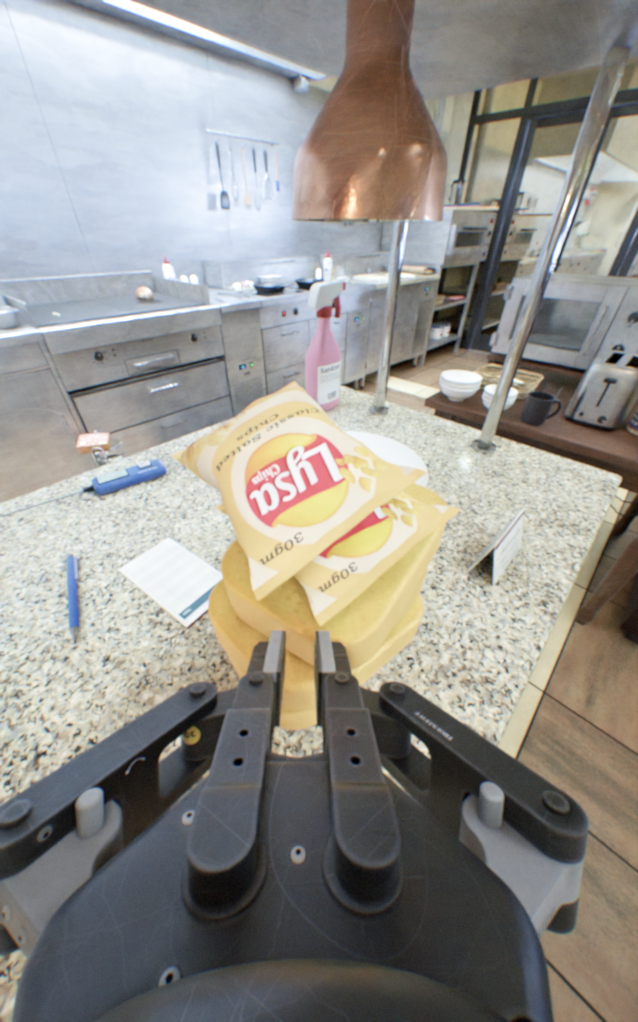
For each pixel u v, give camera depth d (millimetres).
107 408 1819
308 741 299
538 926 66
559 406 1144
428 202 338
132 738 93
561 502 565
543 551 478
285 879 63
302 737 301
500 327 1492
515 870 71
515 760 89
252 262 2548
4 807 73
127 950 53
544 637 378
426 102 3367
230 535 498
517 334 565
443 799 95
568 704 1174
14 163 1709
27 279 1886
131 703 321
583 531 510
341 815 66
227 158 2357
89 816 74
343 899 59
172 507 547
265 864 64
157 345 1863
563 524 522
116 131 1917
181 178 2221
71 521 520
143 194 2118
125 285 2216
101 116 1852
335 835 63
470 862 66
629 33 355
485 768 87
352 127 306
